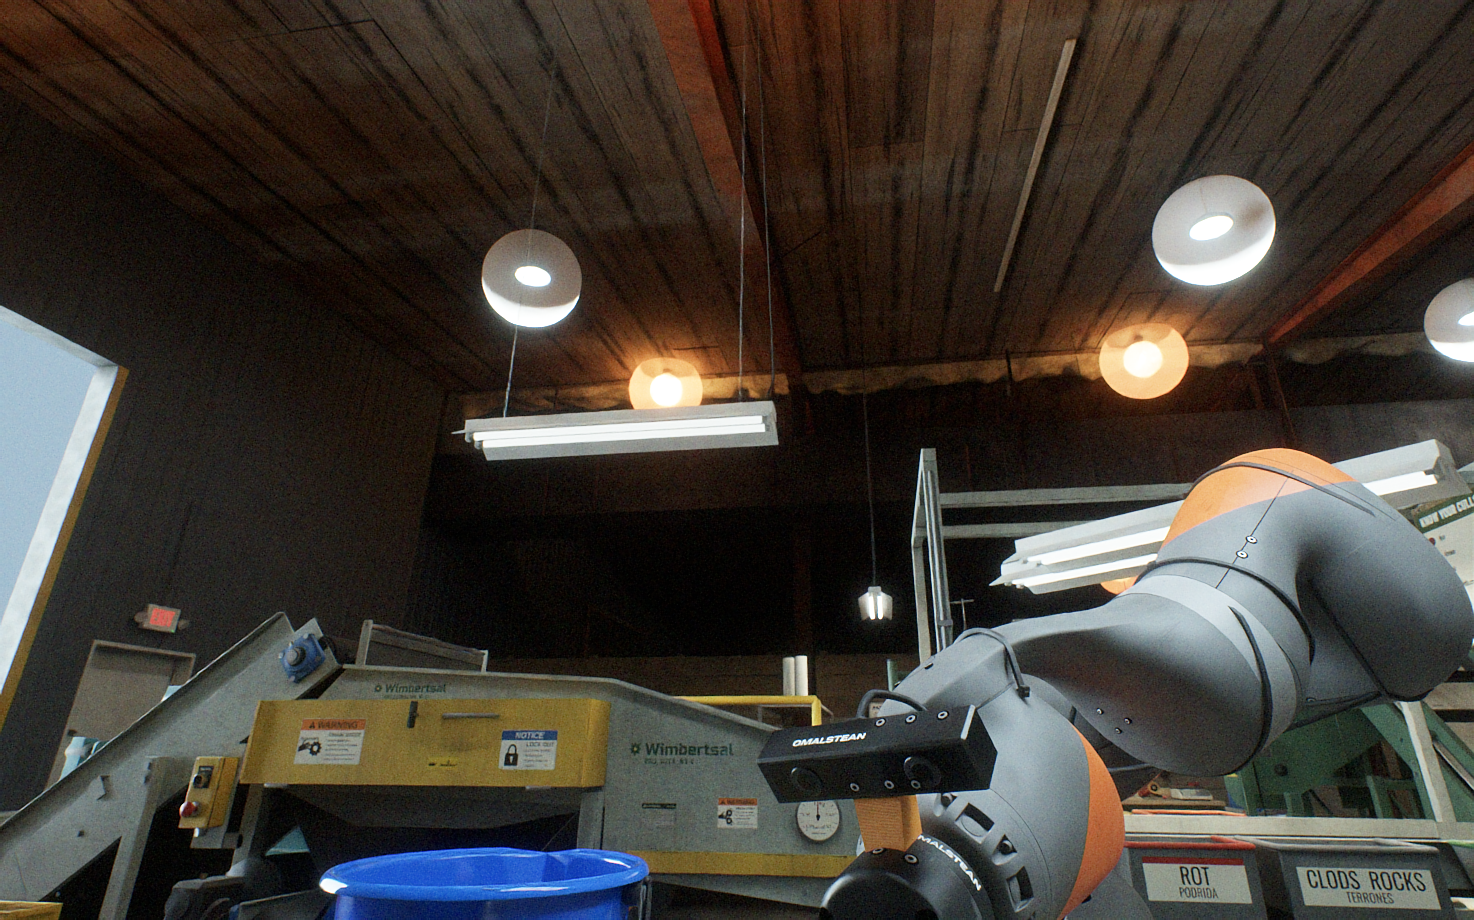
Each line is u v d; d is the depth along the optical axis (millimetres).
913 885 357
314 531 8660
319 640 2522
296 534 8389
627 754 2215
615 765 2209
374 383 9863
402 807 2260
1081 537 2650
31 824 2465
